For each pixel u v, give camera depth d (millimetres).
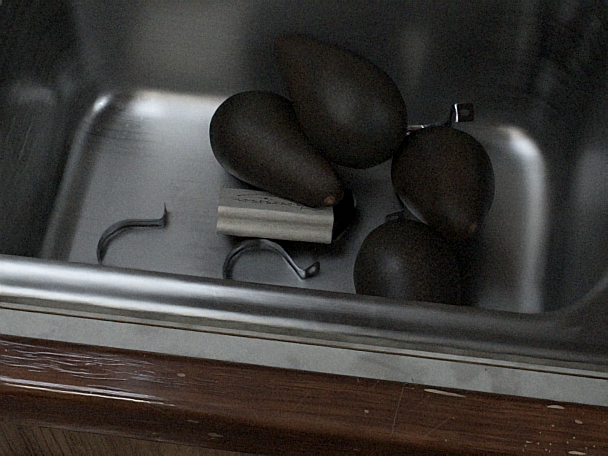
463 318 687
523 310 864
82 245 903
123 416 672
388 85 856
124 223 904
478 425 648
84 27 916
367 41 900
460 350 678
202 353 683
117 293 702
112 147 948
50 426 697
